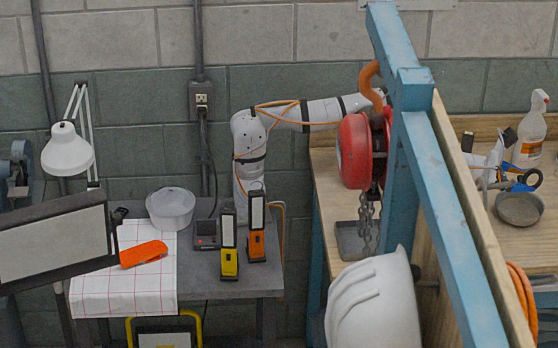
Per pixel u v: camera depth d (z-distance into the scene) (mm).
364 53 2680
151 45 2656
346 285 1384
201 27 2595
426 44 2663
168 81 2736
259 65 2705
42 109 2791
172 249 2683
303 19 2607
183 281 2579
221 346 3184
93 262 1681
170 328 2932
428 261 1458
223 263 2539
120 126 2840
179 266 2627
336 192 2698
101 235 1619
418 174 1290
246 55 2682
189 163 2932
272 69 2713
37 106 2784
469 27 2622
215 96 2772
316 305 3259
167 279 2587
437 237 1192
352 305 1364
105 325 3150
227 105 2797
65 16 2589
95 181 2793
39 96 2761
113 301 2553
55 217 1545
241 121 2577
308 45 2662
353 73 2724
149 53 2673
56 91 2751
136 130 2847
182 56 2681
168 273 2606
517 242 2494
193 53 2675
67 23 2603
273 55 2683
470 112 2819
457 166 1265
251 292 2546
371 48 2669
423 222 1485
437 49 2670
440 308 1386
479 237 1163
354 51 2675
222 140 2876
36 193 2831
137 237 2730
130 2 2565
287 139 2877
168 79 2731
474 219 1183
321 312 3289
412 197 1502
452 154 1287
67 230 1578
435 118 1371
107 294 2547
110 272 2618
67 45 2650
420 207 1503
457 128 2829
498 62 2698
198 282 2574
